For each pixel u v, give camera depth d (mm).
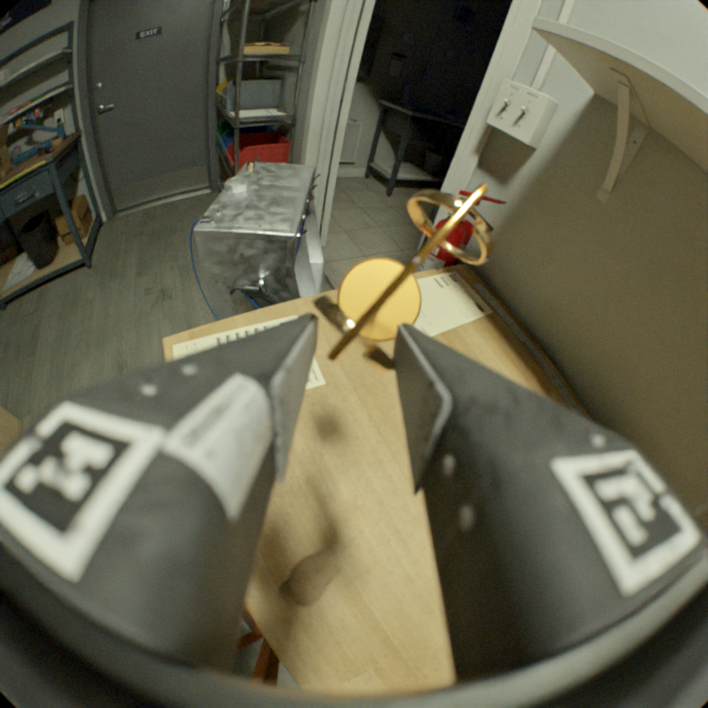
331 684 192
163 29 803
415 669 214
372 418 410
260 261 624
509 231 572
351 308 160
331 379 433
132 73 973
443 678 206
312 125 1152
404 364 81
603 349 455
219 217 570
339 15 675
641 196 288
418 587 285
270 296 684
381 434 399
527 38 277
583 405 524
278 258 620
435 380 53
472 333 552
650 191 268
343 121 1197
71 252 1327
